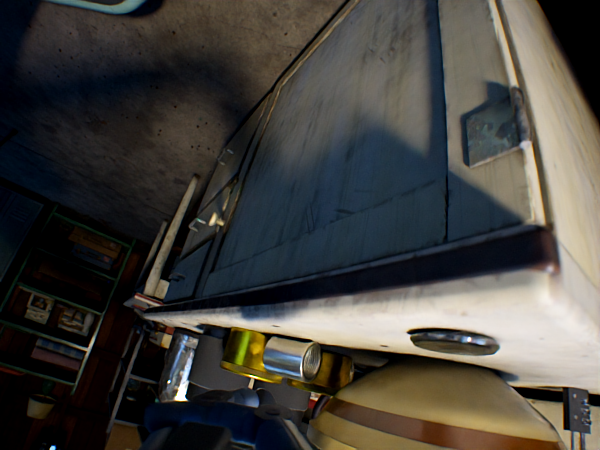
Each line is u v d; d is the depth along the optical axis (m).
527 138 0.147
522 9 0.317
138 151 1.653
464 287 0.112
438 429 0.174
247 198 0.621
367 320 0.159
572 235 0.159
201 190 1.901
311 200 0.373
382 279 0.152
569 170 0.202
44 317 2.897
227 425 0.128
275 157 0.579
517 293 0.094
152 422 0.123
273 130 0.688
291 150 0.517
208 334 0.404
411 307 0.132
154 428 0.122
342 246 0.267
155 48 0.998
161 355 3.455
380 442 0.182
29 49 1.095
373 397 0.217
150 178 1.915
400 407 0.197
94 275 2.987
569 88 0.373
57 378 2.525
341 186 0.326
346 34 0.549
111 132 1.537
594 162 0.322
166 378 0.701
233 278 0.470
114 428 2.054
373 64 0.386
